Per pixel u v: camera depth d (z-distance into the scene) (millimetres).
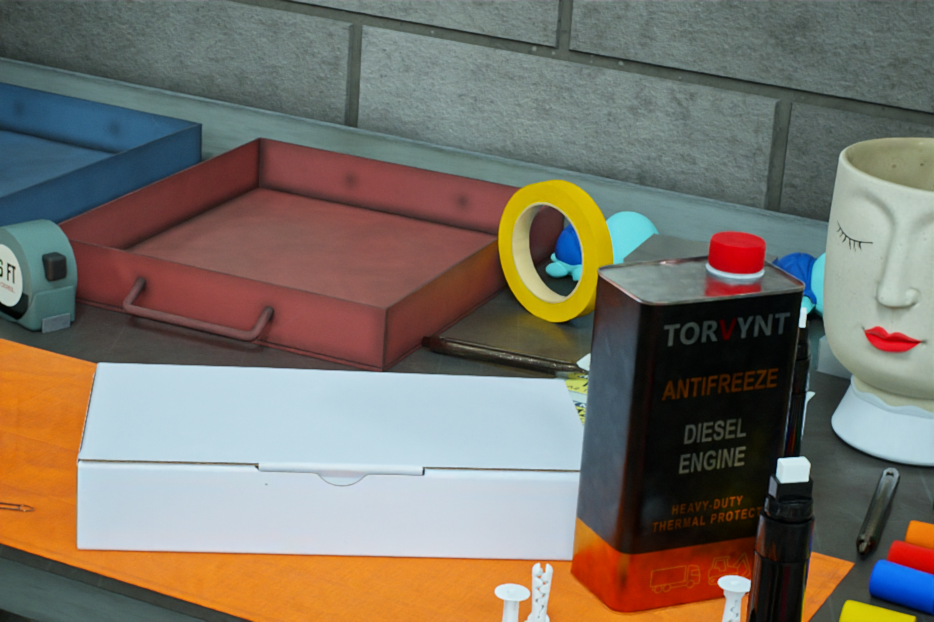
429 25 1982
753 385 1271
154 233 1874
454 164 1981
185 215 1916
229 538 1325
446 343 1661
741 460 1286
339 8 2016
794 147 1857
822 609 1315
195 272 1667
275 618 1258
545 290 1769
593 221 1705
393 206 1975
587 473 1302
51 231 1664
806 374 1386
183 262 1816
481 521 1335
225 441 1337
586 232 1705
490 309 1770
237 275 1655
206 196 1943
